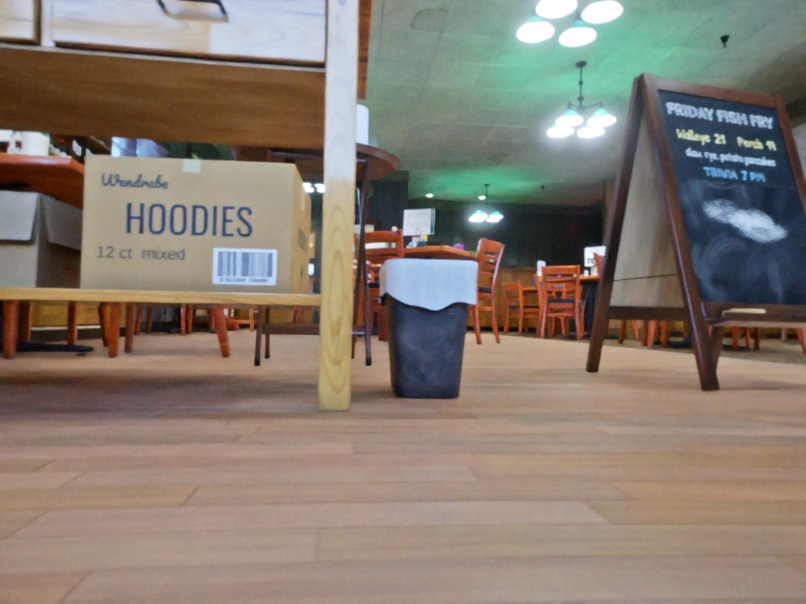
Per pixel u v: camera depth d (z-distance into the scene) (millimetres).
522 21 5352
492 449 762
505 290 9243
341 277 1062
